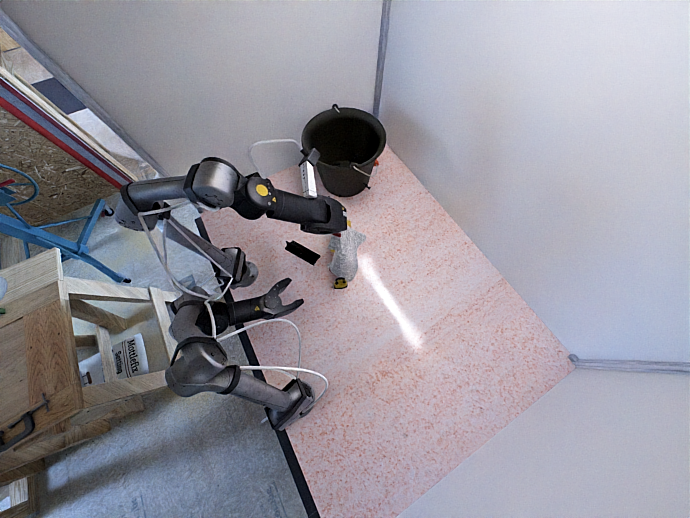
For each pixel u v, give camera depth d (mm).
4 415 829
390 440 719
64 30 504
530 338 829
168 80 656
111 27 533
